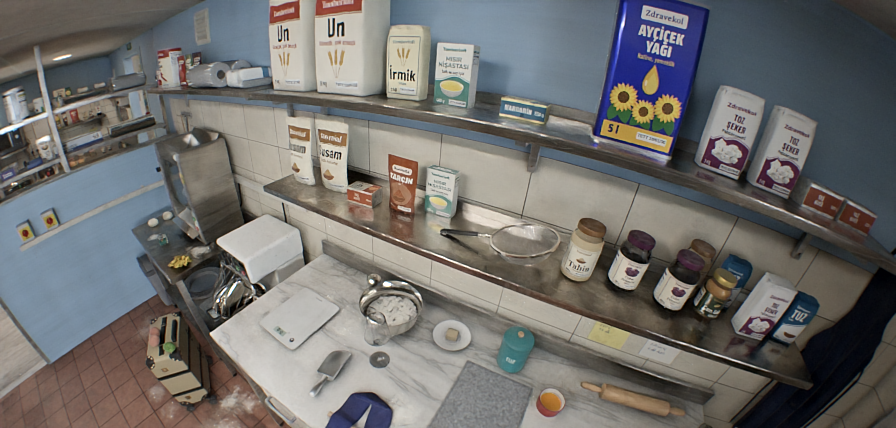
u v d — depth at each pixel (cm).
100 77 265.6
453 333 112.3
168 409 138.5
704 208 65.1
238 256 129.1
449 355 107.1
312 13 77.6
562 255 83.2
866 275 40.9
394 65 72.8
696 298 63.6
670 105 46.2
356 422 82.2
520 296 107.3
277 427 147.1
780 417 65.5
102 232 165.2
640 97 48.3
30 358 123.8
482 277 75.8
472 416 86.4
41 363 125.8
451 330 113.5
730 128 43.2
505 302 111.9
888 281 35.4
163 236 159.2
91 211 152.8
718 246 66.3
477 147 91.2
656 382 90.5
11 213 99.1
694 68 41.4
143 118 186.2
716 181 42.7
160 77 148.4
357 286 135.1
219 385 162.0
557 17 64.5
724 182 43.1
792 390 60.1
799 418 60.7
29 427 85.0
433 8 77.7
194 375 136.1
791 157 37.9
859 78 29.9
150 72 195.8
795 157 37.4
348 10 68.0
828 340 50.7
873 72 26.5
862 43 26.0
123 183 173.3
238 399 156.9
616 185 75.5
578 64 67.4
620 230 79.9
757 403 71.2
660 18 40.3
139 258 185.3
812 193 37.1
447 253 80.8
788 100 43.8
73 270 147.1
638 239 64.4
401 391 93.1
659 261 77.1
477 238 88.1
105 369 145.5
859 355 44.0
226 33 124.9
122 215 178.0
